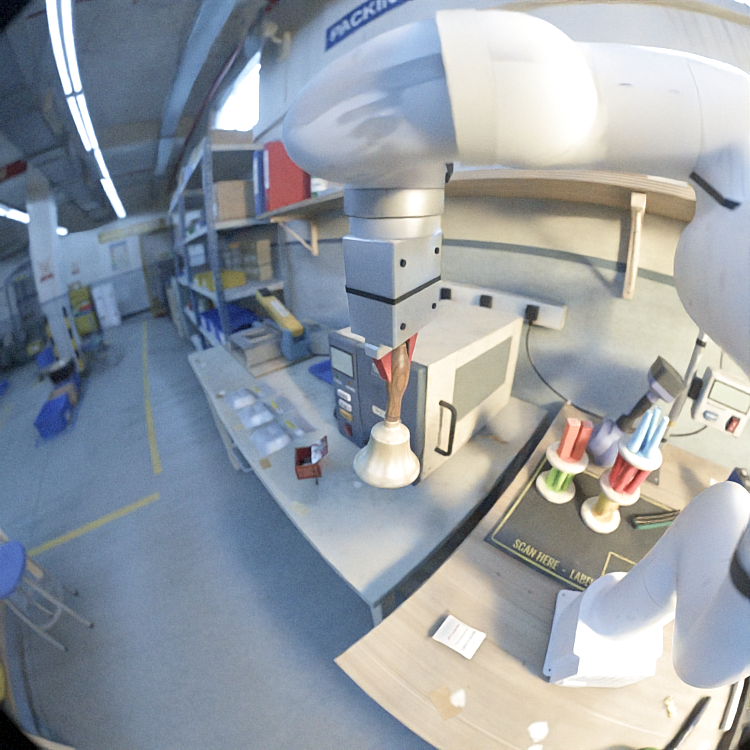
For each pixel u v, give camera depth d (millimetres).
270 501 1367
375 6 570
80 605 545
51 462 1278
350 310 246
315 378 994
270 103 1267
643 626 135
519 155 98
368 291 222
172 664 523
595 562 319
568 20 286
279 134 1304
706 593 69
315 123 113
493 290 797
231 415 791
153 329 4416
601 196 417
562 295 672
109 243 4658
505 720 150
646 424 299
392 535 465
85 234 4079
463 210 787
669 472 443
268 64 1144
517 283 755
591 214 538
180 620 708
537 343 771
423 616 294
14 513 734
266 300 1174
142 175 4160
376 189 169
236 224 1325
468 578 340
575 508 421
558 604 273
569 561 333
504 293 764
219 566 988
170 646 589
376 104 94
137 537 1009
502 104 74
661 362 378
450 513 504
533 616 271
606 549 334
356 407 609
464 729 149
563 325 690
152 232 5118
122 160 2981
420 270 225
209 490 1388
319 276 1451
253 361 1067
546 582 313
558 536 378
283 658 673
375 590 371
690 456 465
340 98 99
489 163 109
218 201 1281
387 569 405
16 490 896
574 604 236
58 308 2138
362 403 587
